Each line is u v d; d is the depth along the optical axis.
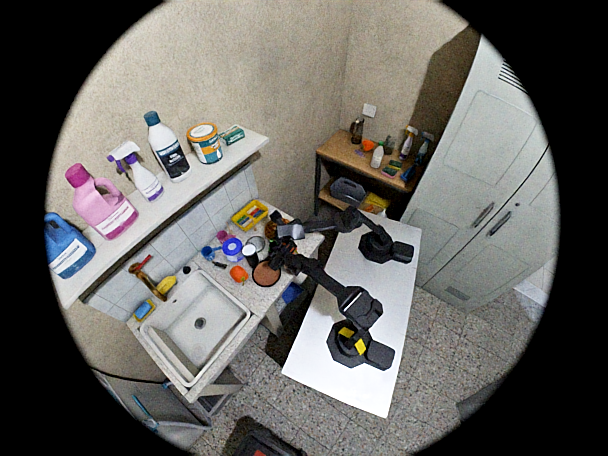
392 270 1.191
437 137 1.559
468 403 1.259
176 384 0.853
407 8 1.122
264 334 1.764
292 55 1.124
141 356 1.210
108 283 0.844
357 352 0.886
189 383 0.856
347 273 1.186
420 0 1.042
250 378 1.570
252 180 1.348
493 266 1.326
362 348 0.881
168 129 0.683
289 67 1.153
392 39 1.304
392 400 1.460
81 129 0.551
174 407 1.256
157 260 1.023
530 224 1.010
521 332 1.653
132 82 0.614
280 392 1.515
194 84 0.790
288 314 1.811
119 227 0.650
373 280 1.160
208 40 0.741
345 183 2.143
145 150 0.759
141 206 0.741
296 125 1.468
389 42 1.327
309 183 2.066
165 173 0.843
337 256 1.247
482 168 1.016
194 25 0.670
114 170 0.697
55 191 0.550
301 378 0.899
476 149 0.980
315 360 0.941
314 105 1.529
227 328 1.181
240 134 0.949
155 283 1.072
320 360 0.941
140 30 0.540
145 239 0.927
